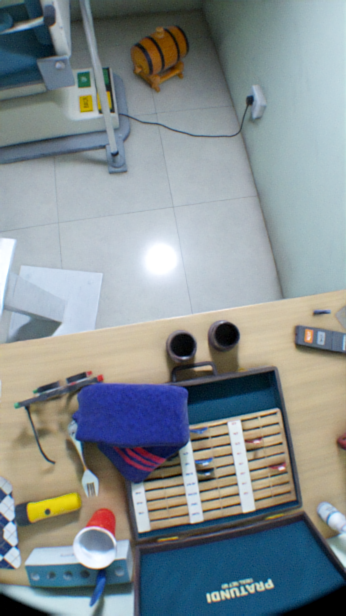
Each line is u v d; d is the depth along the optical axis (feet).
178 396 1.959
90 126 5.270
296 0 3.069
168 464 2.004
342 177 3.042
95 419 1.909
